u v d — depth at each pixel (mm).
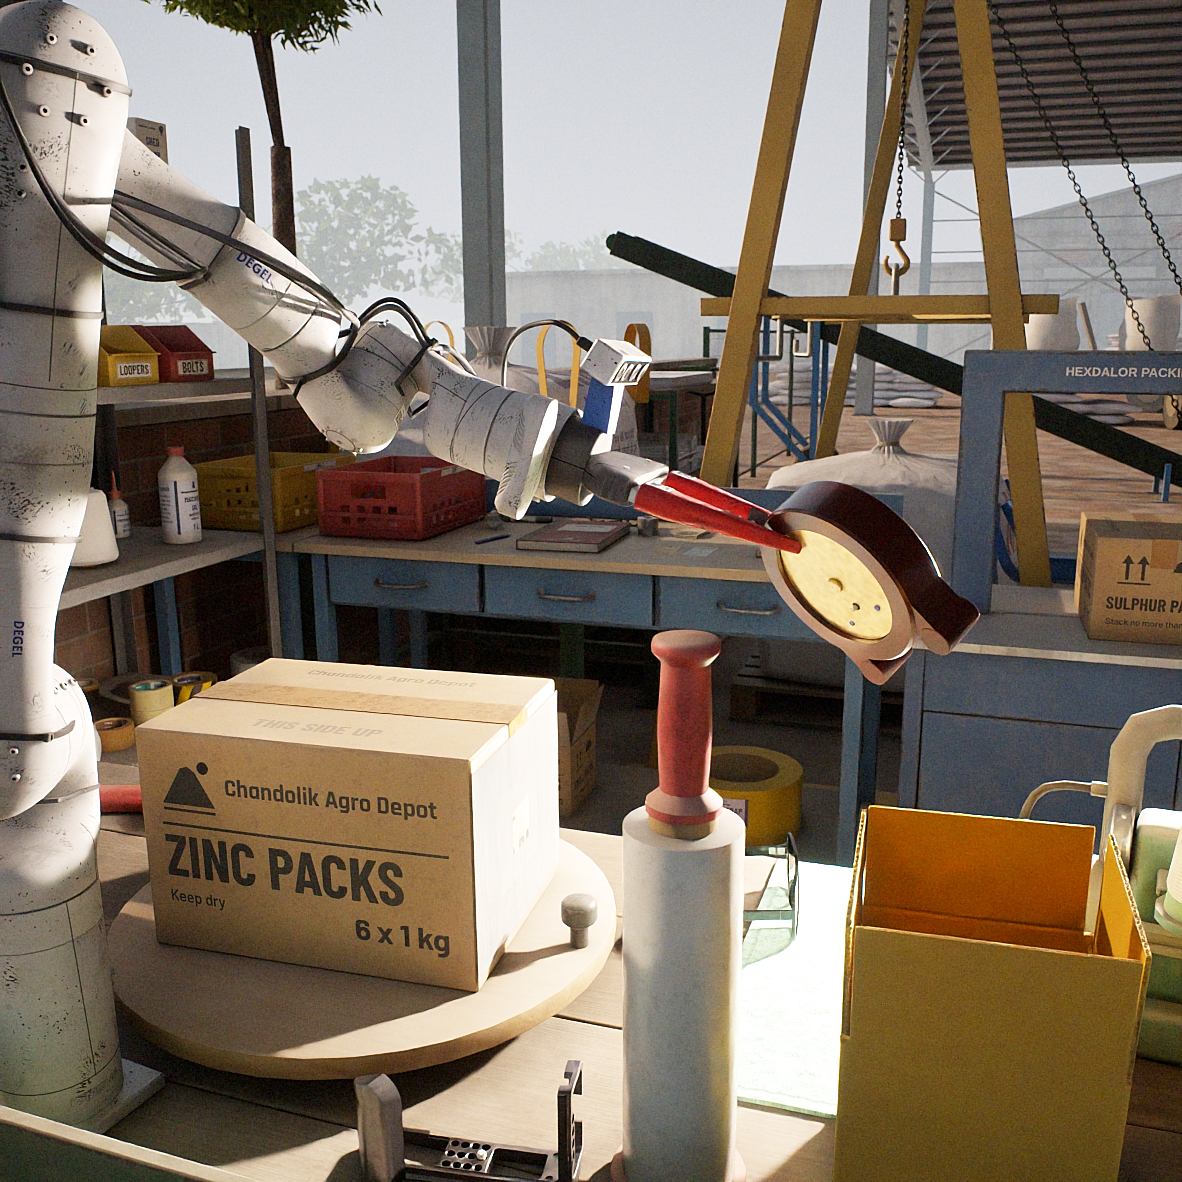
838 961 1034
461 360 911
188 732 931
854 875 692
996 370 2462
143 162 764
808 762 3886
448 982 915
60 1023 786
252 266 786
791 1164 783
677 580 2584
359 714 974
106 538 2406
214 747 925
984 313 2943
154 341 2465
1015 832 758
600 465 823
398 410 897
